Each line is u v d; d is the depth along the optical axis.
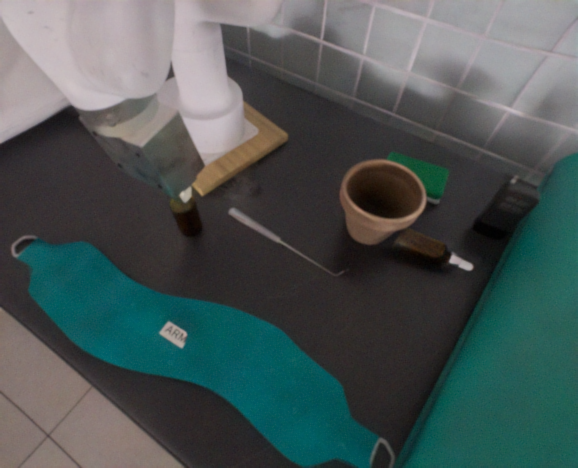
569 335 0.379
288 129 0.687
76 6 0.253
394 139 0.676
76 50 0.259
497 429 0.334
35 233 0.544
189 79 0.524
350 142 0.669
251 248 0.538
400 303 0.494
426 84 0.757
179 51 0.490
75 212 0.566
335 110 0.721
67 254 0.518
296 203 0.589
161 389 0.428
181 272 0.512
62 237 0.541
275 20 0.853
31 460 0.857
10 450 0.869
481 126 0.755
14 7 0.261
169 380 0.433
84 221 0.558
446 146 0.834
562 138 0.626
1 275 0.506
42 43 0.267
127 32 0.250
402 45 0.728
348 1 0.726
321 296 0.497
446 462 0.331
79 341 0.444
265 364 0.428
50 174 0.609
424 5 0.655
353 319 0.480
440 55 0.700
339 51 0.816
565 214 0.486
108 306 0.468
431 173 0.593
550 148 0.710
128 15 0.246
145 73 0.273
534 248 0.469
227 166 0.607
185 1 0.431
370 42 0.761
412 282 0.513
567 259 0.436
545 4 0.573
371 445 0.396
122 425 0.893
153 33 0.266
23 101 0.613
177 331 0.460
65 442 0.873
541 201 0.537
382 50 0.758
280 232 0.556
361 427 0.404
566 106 0.647
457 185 0.615
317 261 0.528
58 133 0.666
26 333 1.014
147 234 0.547
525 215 0.493
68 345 0.454
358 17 0.737
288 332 0.468
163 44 0.278
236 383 0.416
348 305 0.491
